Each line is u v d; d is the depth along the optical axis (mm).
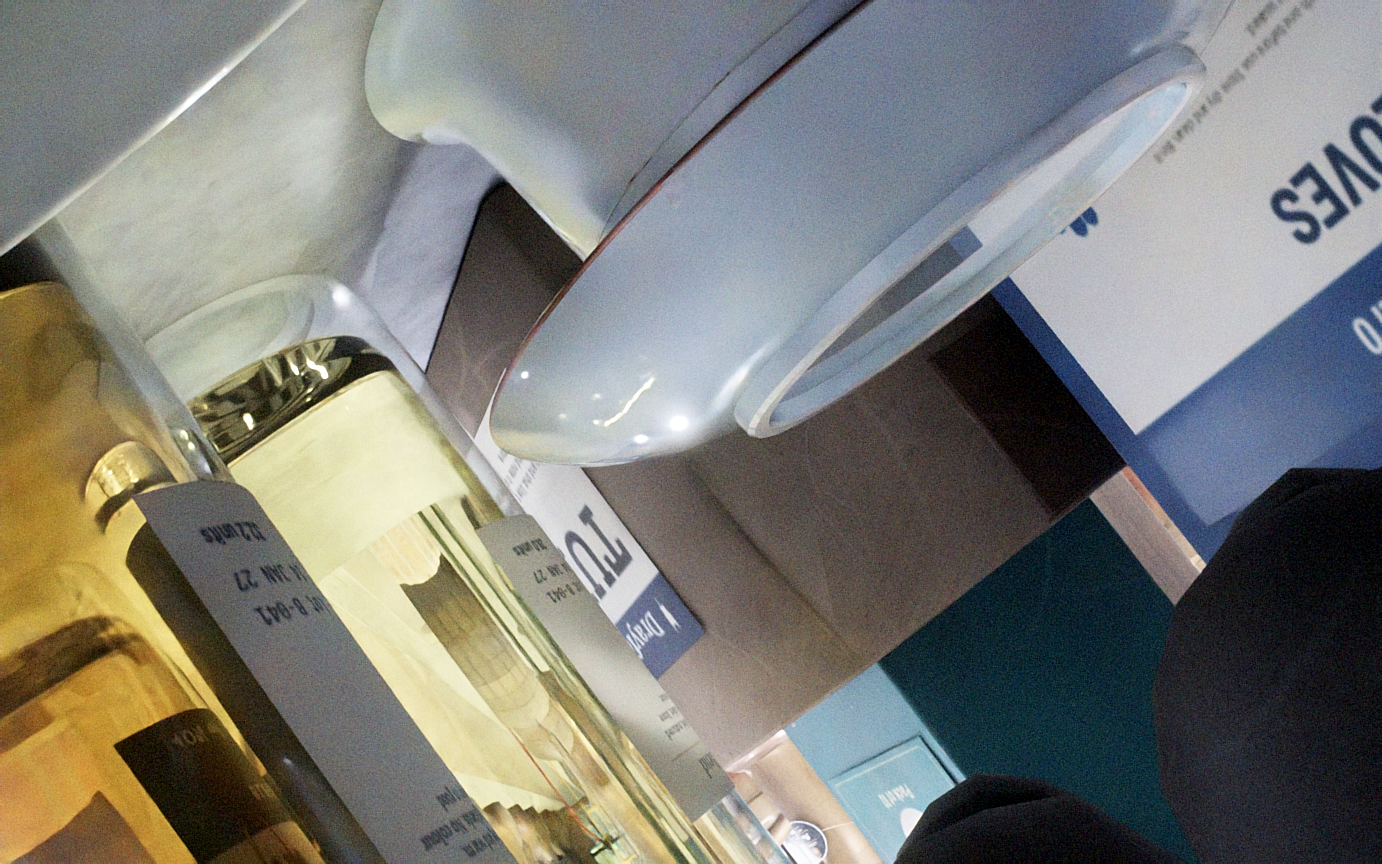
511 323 376
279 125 269
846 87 169
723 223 176
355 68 270
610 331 187
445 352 416
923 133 176
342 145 291
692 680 401
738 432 351
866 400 362
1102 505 751
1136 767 413
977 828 103
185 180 264
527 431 210
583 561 415
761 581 350
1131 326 326
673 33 194
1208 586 83
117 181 249
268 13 80
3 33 79
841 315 196
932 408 364
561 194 215
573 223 218
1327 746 74
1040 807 104
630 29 196
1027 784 111
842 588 348
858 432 358
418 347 416
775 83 168
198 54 80
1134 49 191
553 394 199
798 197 176
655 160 201
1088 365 342
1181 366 320
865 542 351
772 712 378
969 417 365
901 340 257
